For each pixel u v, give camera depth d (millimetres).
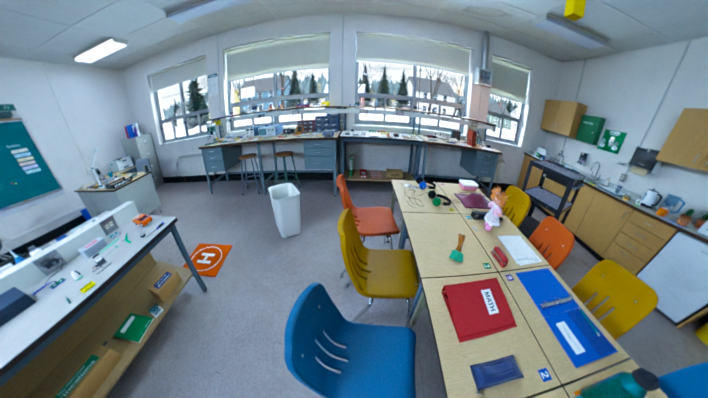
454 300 726
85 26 1051
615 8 826
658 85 1033
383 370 721
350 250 1202
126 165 2809
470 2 1564
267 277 1736
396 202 3068
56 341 501
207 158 2928
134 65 2455
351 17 2381
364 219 1831
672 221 906
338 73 2873
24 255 531
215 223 2446
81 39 1199
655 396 239
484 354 527
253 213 2708
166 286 1097
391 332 888
